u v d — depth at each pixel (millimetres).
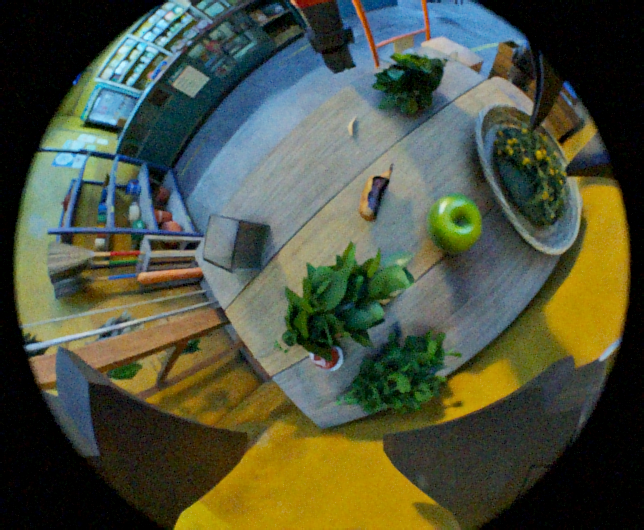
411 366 179
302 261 300
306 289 202
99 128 794
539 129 101
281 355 327
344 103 256
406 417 222
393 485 103
